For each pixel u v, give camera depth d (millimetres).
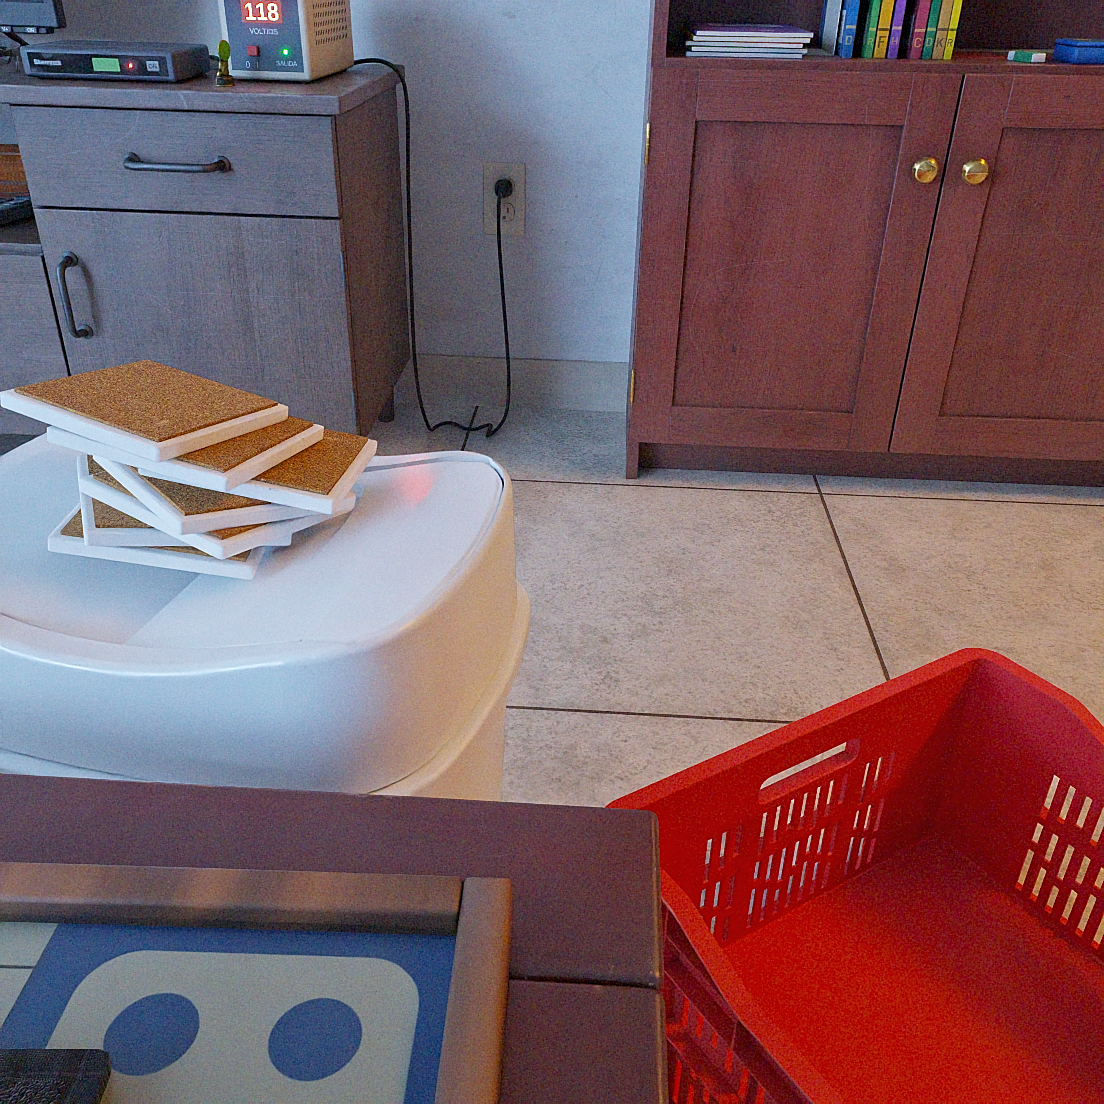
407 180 1567
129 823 365
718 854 779
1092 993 815
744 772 750
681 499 1581
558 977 315
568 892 341
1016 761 862
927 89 1322
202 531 504
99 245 1347
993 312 1463
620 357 1845
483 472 609
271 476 532
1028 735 845
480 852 356
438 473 613
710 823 755
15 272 1373
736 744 1087
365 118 1416
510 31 1600
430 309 1824
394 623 469
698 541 1467
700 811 742
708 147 1380
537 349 1847
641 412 1562
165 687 465
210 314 1384
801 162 1382
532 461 1691
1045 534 1504
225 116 1259
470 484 595
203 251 1342
